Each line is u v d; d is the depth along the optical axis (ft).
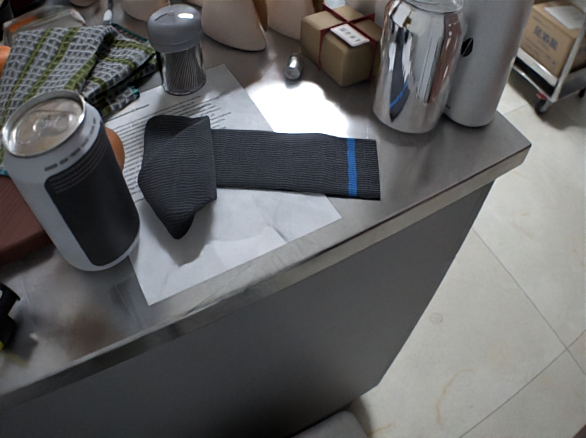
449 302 4.028
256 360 1.540
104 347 0.952
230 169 1.232
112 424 1.386
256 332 1.354
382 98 1.262
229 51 1.572
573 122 5.507
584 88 5.643
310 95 1.427
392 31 1.091
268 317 1.314
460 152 1.290
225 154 1.264
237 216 1.158
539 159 5.077
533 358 3.658
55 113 0.827
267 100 1.413
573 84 5.441
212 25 1.546
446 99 1.238
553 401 3.399
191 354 1.251
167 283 1.048
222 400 1.711
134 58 1.435
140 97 1.432
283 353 1.620
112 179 0.910
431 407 3.465
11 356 0.923
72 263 1.019
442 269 1.878
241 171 1.228
